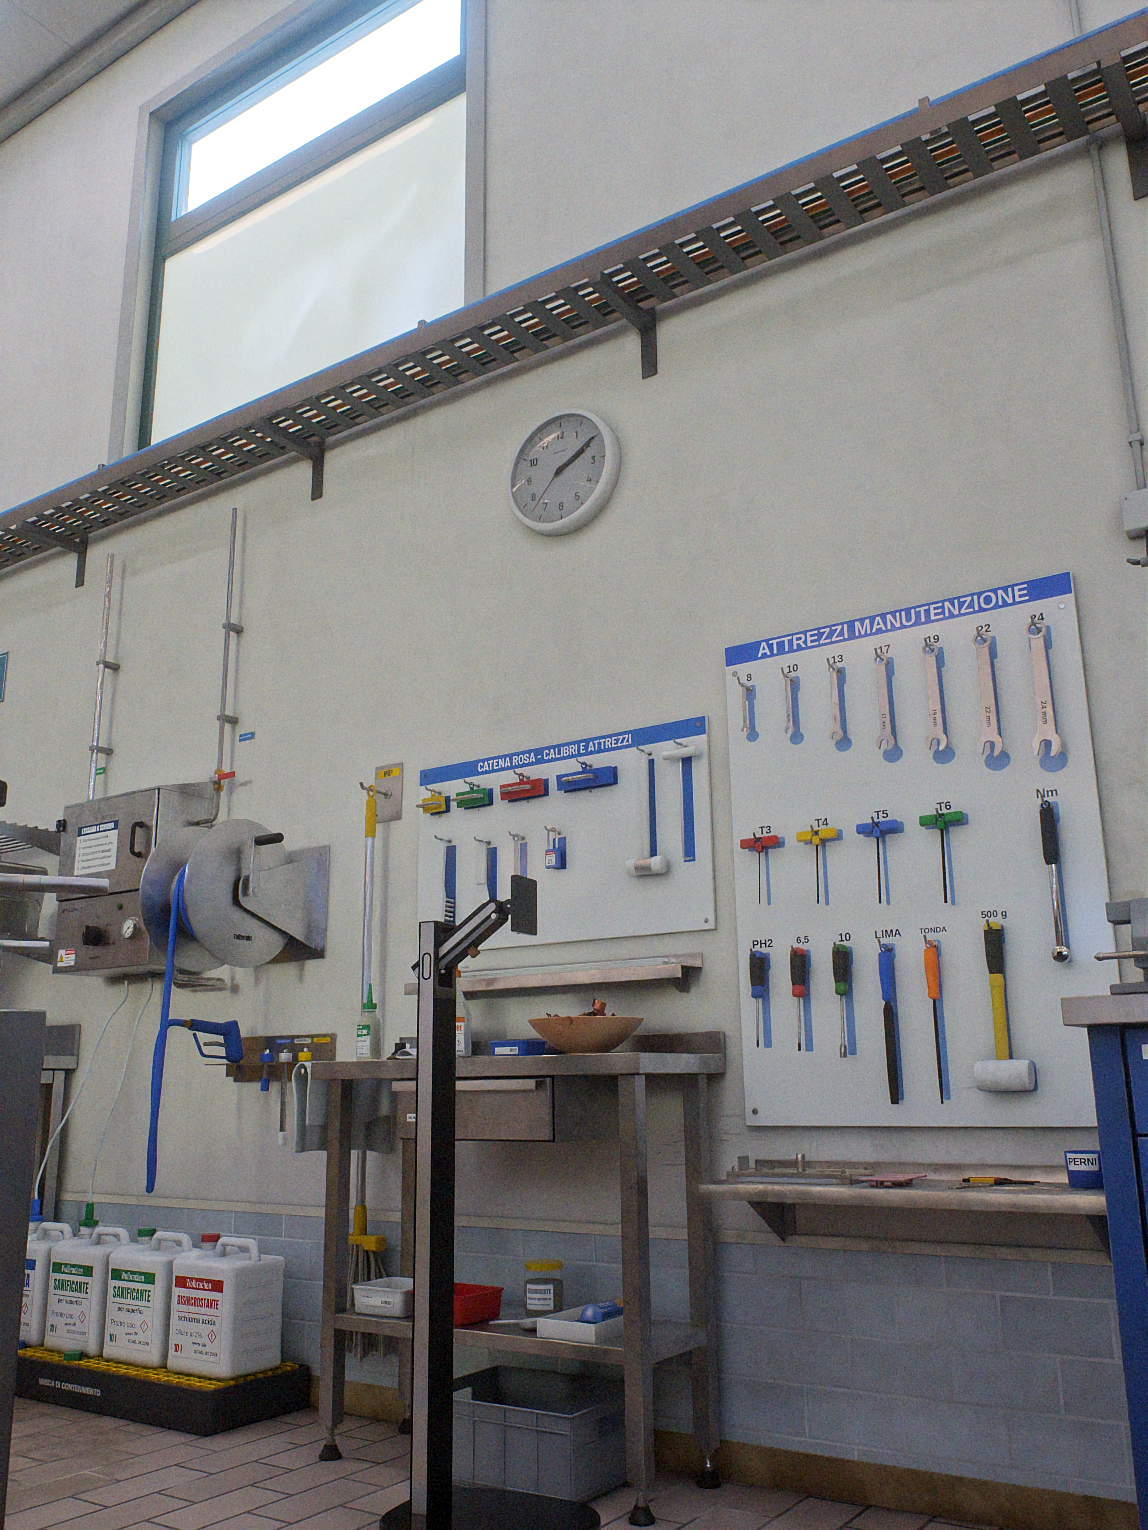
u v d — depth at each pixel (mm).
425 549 3593
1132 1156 1721
